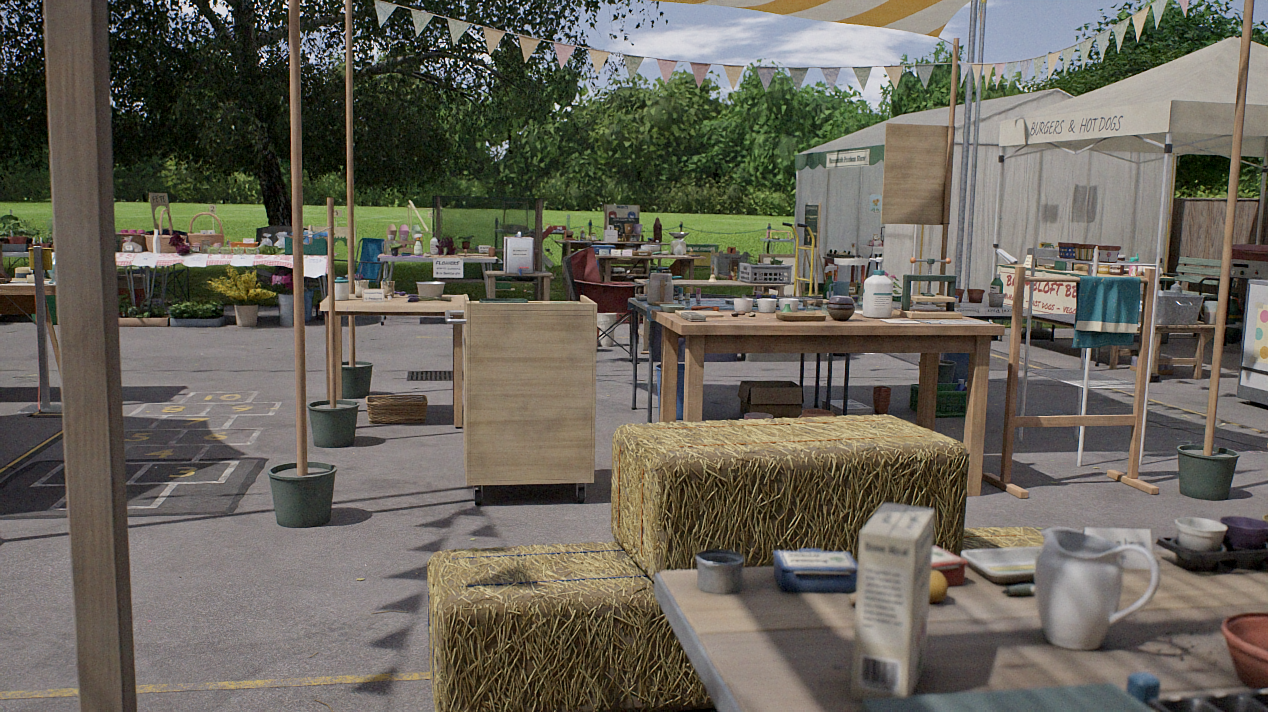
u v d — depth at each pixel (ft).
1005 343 35.922
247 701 9.368
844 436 9.755
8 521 14.239
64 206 5.231
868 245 54.111
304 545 13.598
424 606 11.671
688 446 9.244
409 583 12.356
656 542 8.966
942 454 9.561
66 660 10.073
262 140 49.712
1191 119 27.595
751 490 9.077
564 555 9.911
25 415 20.941
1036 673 4.188
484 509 15.375
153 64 48.320
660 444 9.266
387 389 24.727
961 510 9.698
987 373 16.409
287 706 9.298
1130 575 5.346
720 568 4.943
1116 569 4.335
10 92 41.263
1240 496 16.969
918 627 3.997
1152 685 3.761
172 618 11.150
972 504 16.203
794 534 9.247
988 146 40.400
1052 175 41.005
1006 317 22.413
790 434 9.828
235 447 18.742
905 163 25.359
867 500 9.392
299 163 13.935
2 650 10.245
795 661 4.258
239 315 35.498
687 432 9.810
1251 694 3.646
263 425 20.576
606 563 9.700
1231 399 25.966
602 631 9.012
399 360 29.135
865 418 10.629
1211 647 4.467
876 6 21.267
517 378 15.272
